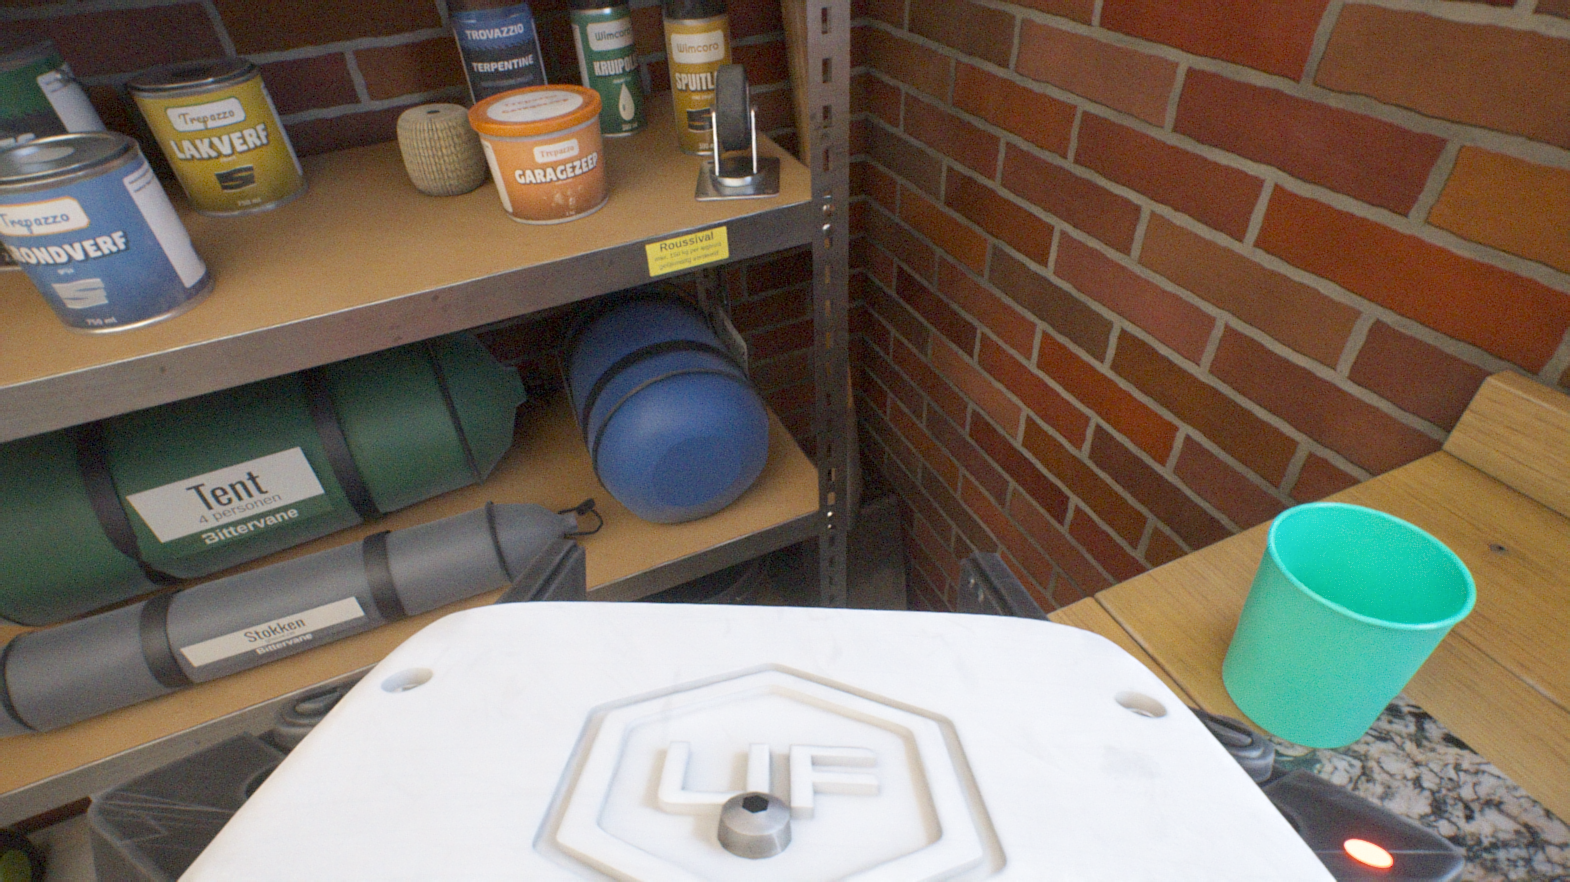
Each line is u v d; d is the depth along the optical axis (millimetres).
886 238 1232
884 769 76
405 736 80
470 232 734
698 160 838
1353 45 550
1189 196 704
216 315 640
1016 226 935
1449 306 542
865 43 1117
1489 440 524
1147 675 97
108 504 825
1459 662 428
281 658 873
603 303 1047
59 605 852
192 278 649
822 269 791
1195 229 708
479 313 682
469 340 1000
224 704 832
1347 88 561
